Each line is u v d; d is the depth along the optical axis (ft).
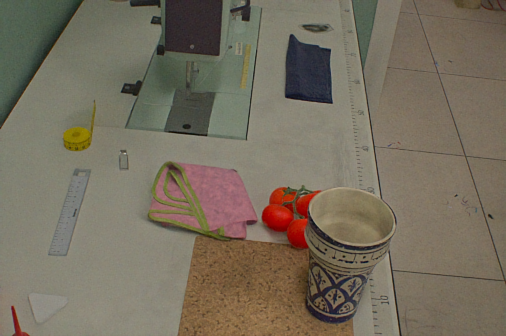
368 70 5.749
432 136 7.951
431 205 6.917
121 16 4.218
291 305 2.428
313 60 3.936
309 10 4.518
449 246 6.441
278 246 2.667
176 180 2.783
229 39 4.050
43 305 2.324
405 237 6.494
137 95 3.501
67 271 2.482
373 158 3.214
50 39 3.975
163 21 3.087
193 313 2.362
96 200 2.811
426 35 10.176
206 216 2.689
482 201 7.039
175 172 2.806
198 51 3.146
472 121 8.300
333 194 2.287
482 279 6.118
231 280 2.502
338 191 2.287
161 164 3.043
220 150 3.164
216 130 3.270
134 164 3.027
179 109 3.392
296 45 3.980
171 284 2.476
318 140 3.296
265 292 2.468
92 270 2.497
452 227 6.667
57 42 3.883
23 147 3.060
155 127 3.248
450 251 6.386
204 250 2.615
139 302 2.395
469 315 5.757
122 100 3.440
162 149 3.134
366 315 2.433
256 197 2.913
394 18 5.439
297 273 2.558
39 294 2.361
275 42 4.097
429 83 8.978
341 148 3.258
